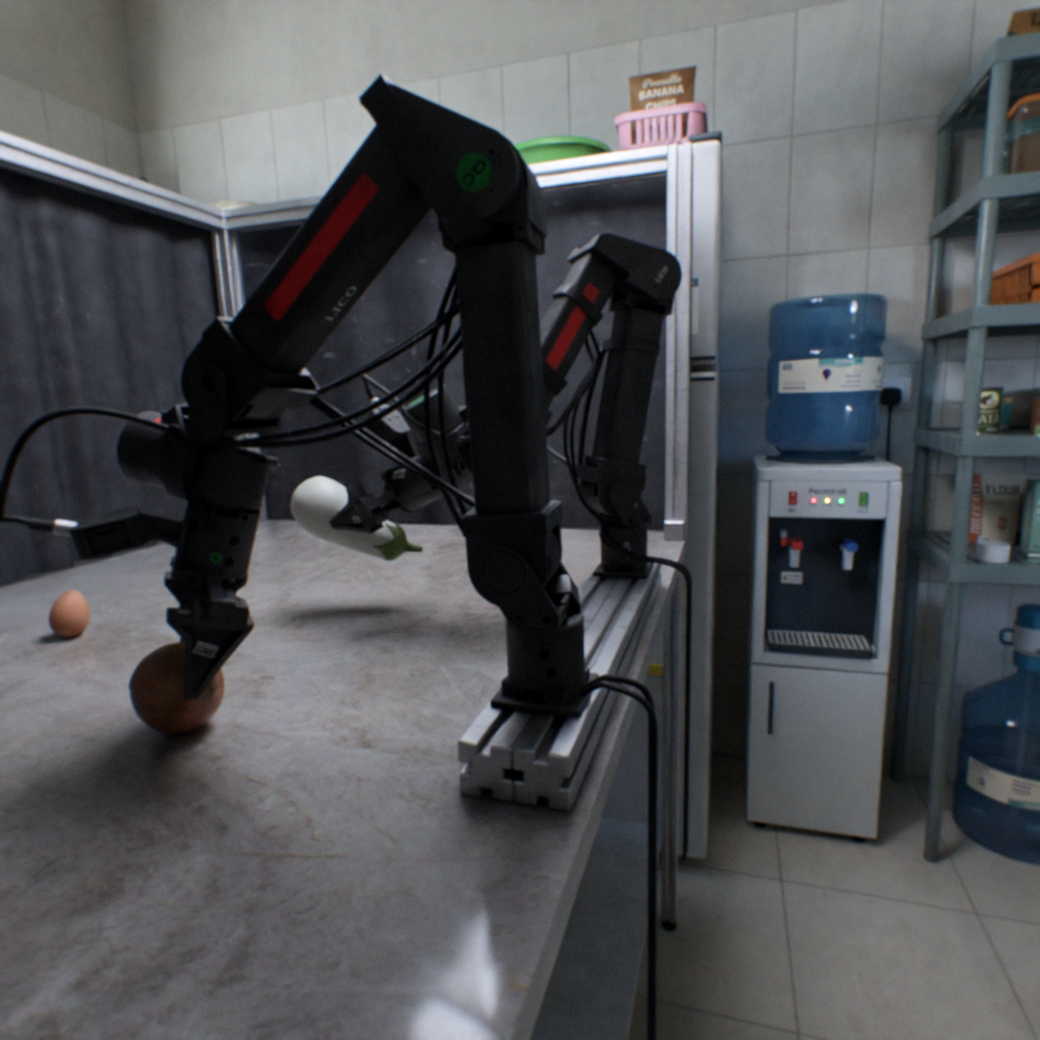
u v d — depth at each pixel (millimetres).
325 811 451
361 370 548
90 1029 298
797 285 1825
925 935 1405
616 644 626
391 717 583
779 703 1675
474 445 477
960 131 1657
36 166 1065
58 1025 300
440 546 1260
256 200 2256
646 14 1812
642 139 1514
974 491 1690
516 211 435
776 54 1741
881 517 1529
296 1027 295
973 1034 1188
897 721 1922
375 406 512
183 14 2210
